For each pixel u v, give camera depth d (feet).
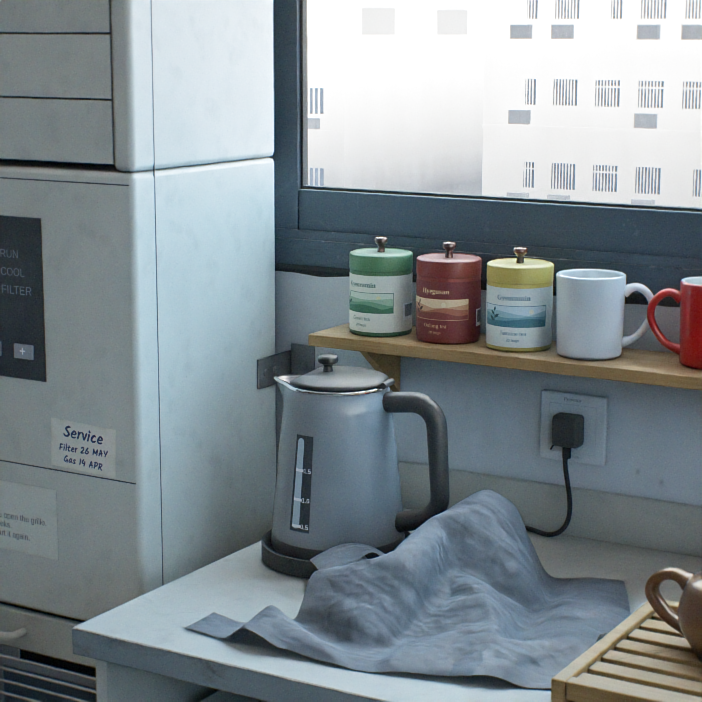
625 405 6.539
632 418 6.533
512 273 6.337
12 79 6.485
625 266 6.452
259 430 7.166
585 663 4.915
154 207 6.376
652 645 5.102
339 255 7.113
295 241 7.217
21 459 6.768
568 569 6.287
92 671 7.135
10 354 6.697
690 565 6.336
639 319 6.451
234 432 7.001
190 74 6.491
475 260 6.533
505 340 6.395
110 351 6.435
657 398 6.465
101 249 6.376
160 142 6.369
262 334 7.113
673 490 6.493
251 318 7.028
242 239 6.912
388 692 5.113
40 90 6.422
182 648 5.474
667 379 6.008
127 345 6.387
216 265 6.769
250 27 6.812
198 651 5.448
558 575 6.217
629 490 6.589
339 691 5.131
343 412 6.112
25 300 6.609
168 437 6.599
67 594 6.757
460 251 6.816
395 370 6.996
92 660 6.736
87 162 6.360
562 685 4.786
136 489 6.483
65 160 6.414
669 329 6.394
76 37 6.290
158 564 6.625
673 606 5.412
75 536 6.684
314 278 7.189
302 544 6.188
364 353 6.797
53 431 6.651
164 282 6.477
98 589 6.666
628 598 5.966
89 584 6.687
